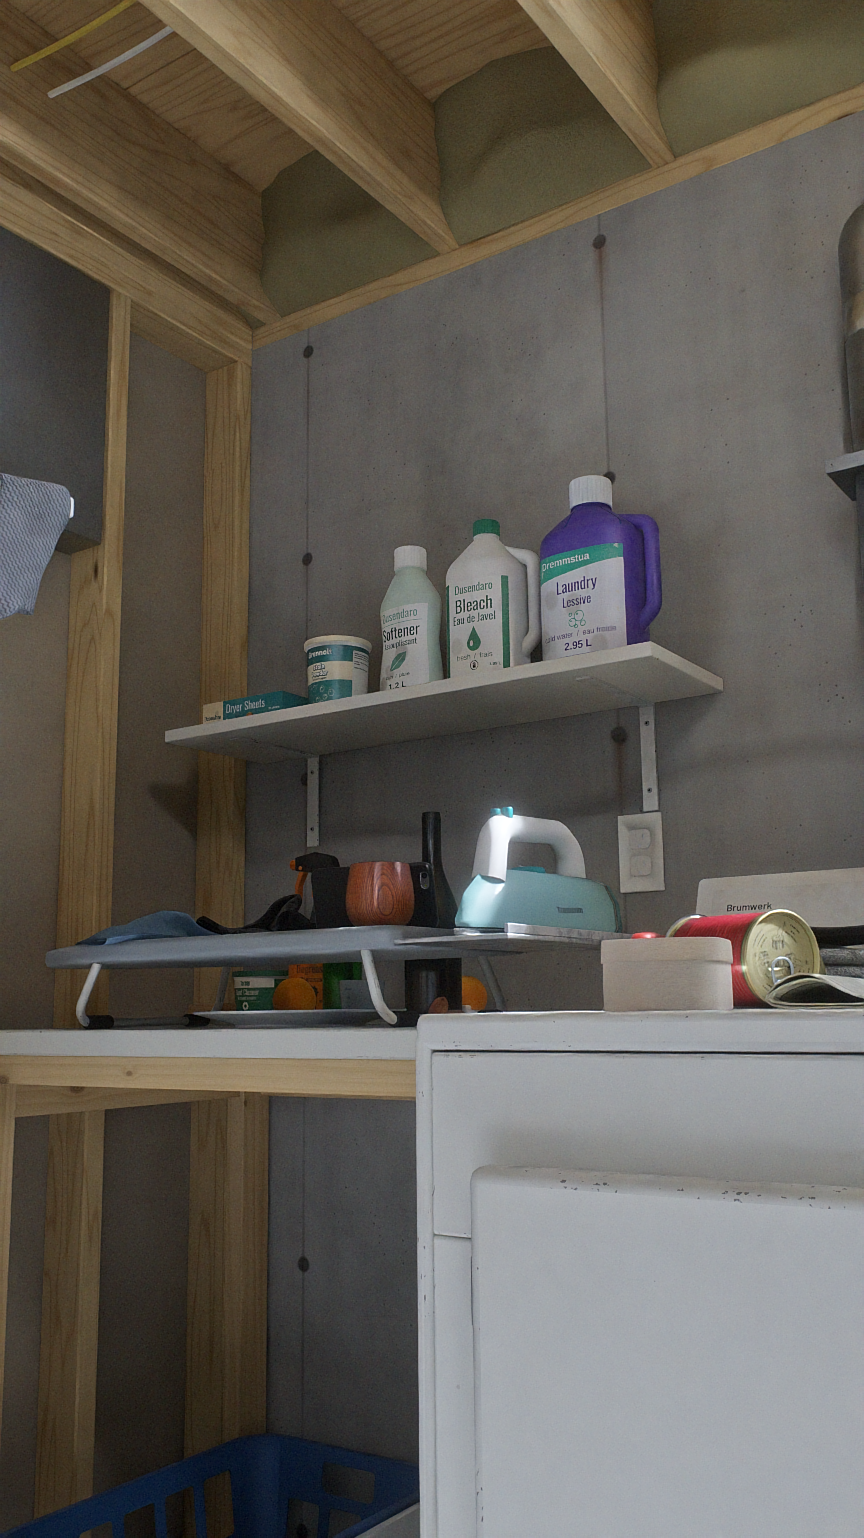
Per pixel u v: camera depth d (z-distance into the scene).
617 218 2.060
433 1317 1.028
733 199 1.946
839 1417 0.810
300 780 2.271
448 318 2.228
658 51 1.994
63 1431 1.897
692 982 0.995
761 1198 0.858
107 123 2.128
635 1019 0.963
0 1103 1.758
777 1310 0.841
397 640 2.010
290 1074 1.433
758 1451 0.835
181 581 2.386
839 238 1.762
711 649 1.864
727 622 1.855
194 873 2.331
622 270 2.040
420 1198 1.047
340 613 2.273
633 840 1.884
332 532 2.310
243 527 2.413
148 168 2.198
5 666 2.037
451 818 2.078
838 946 1.356
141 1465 2.085
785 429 1.847
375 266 2.307
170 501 2.386
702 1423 0.858
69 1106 1.862
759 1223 0.856
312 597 2.316
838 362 1.815
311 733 2.075
